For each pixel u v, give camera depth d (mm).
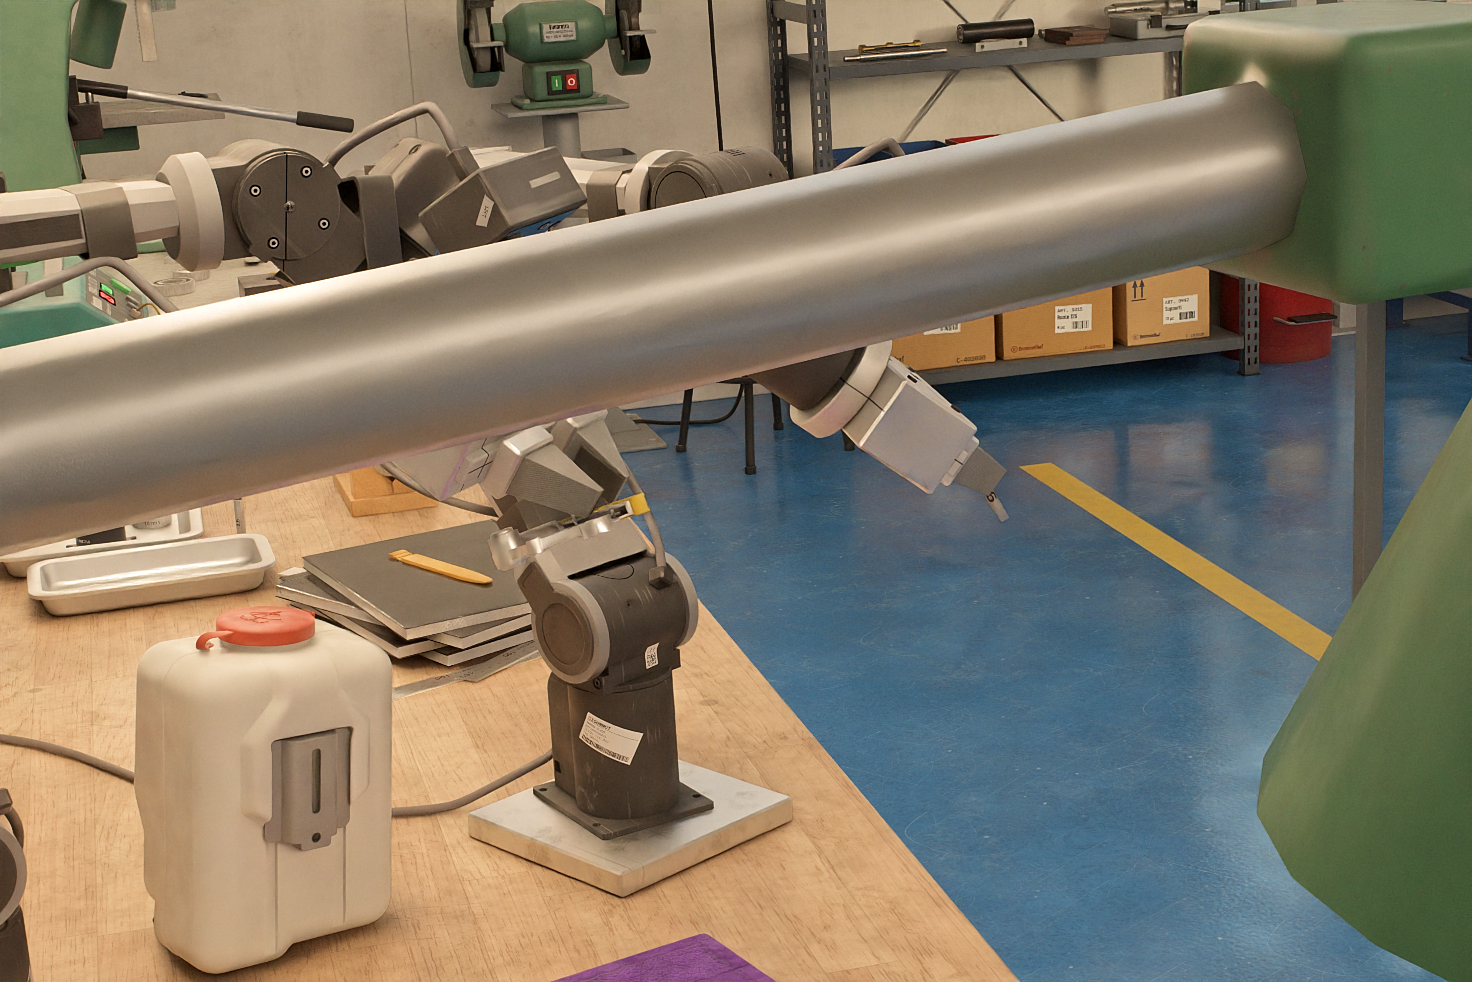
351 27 6007
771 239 227
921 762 3948
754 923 1360
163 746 1314
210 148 5991
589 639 1415
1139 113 247
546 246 224
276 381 211
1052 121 6543
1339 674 317
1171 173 242
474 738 1662
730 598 4834
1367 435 4413
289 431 212
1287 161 247
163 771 1317
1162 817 3683
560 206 1152
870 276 230
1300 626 4482
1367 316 4353
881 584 4867
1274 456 5630
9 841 1142
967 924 1344
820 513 5384
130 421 206
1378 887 290
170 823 1319
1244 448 5714
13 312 2701
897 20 6362
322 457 215
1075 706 4153
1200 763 3879
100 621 1963
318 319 213
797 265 228
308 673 1309
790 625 4652
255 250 1151
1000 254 235
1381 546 4479
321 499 2289
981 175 236
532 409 222
